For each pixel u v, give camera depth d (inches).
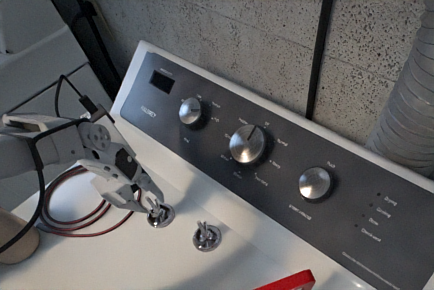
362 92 15.65
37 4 22.26
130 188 12.51
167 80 16.94
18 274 15.80
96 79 28.95
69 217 17.32
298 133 13.60
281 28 16.10
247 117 14.74
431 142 11.29
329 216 13.01
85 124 9.23
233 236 15.83
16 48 22.79
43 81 25.31
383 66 13.90
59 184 18.61
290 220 13.80
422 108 10.29
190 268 15.14
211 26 19.55
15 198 29.24
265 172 14.34
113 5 25.73
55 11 23.39
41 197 7.02
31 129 8.61
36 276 15.65
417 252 11.53
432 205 11.30
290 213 13.80
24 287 15.40
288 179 13.83
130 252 15.88
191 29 21.14
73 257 16.02
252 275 14.69
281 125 13.96
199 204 16.95
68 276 15.50
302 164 13.53
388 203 11.97
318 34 14.25
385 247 12.03
